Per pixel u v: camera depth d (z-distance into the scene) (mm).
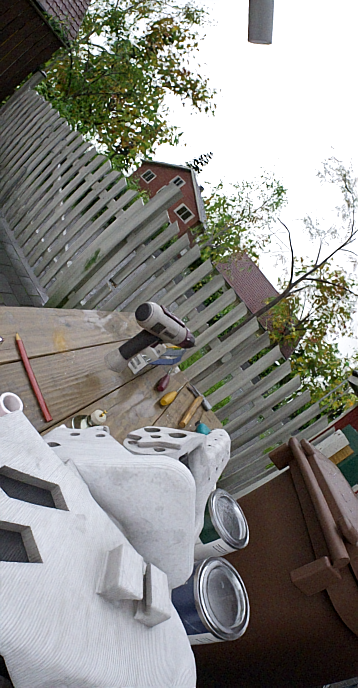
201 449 82
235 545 286
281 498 548
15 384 315
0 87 1538
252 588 341
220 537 284
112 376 561
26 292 1655
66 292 1681
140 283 1563
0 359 316
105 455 56
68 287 1675
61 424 345
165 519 54
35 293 1751
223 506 344
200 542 292
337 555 249
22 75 1576
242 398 1488
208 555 290
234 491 1545
